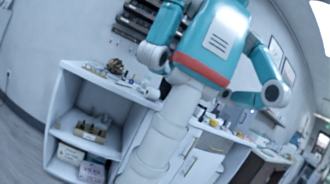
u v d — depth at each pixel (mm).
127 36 948
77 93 906
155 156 357
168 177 758
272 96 301
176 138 354
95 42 907
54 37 804
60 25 798
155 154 357
